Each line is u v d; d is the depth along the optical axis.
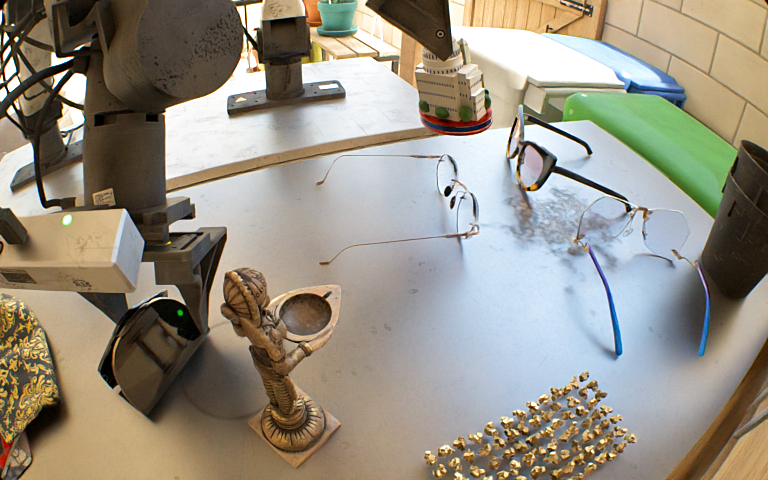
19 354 0.218
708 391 0.254
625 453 0.225
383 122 0.575
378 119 0.583
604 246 0.396
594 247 0.394
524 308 0.331
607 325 0.317
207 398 0.255
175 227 0.391
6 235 0.103
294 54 0.570
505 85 0.943
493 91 0.994
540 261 0.375
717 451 0.240
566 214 0.435
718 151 0.655
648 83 1.075
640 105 0.776
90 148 0.174
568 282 0.355
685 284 0.355
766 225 0.265
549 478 0.219
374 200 0.435
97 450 0.204
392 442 0.242
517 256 0.379
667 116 0.756
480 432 0.248
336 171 0.476
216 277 0.342
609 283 0.355
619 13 1.371
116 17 0.135
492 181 0.475
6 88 0.303
